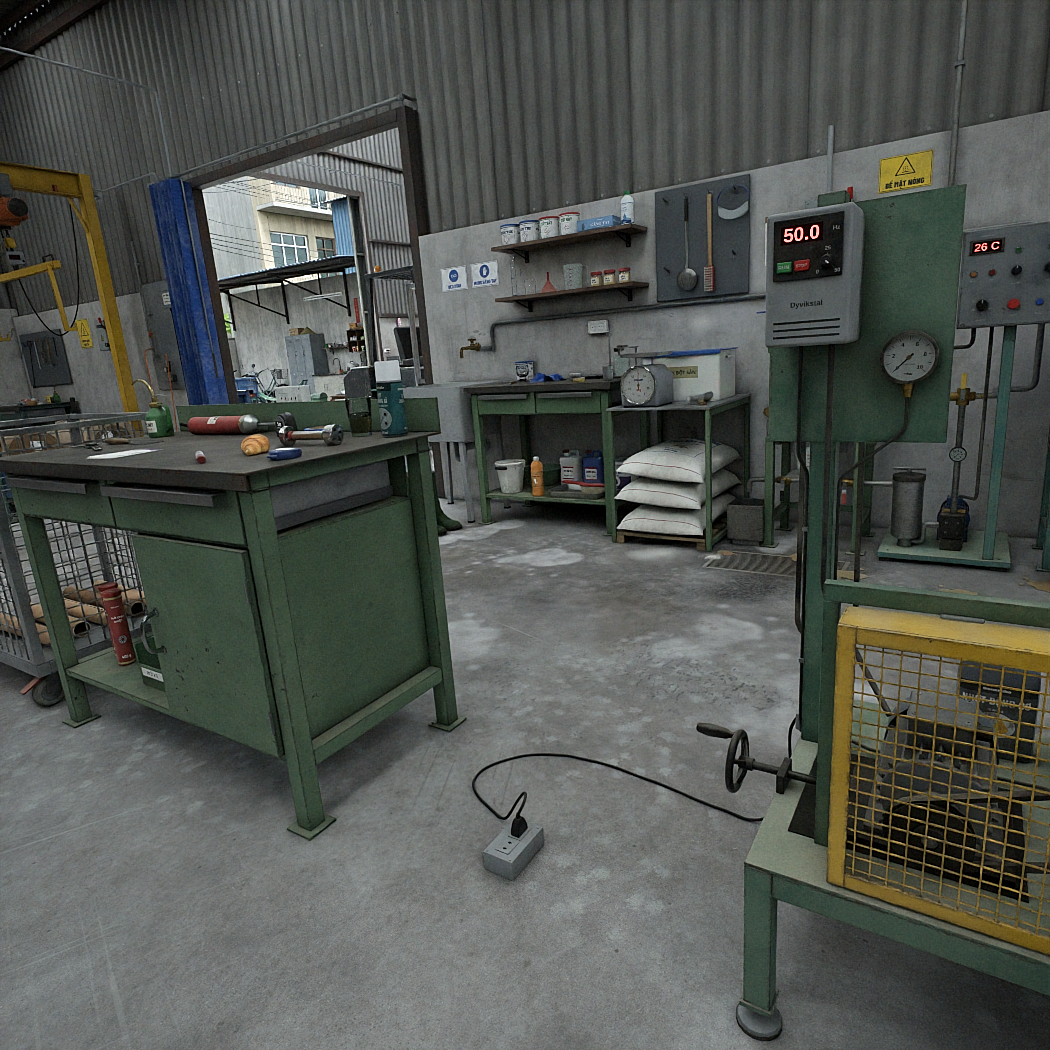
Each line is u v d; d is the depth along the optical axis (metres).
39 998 1.210
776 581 2.970
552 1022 1.099
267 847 1.550
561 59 4.017
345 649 1.691
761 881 0.991
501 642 2.554
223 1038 1.113
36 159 7.261
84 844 1.606
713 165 3.739
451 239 4.642
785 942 1.212
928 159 3.151
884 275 1.030
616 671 2.261
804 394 1.132
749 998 1.054
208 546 1.501
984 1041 1.022
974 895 0.912
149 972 1.247
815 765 1.205
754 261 3.656
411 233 4.804
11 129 7.370
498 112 4.315
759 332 3.731
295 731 1.524
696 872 1.386
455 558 3.655
